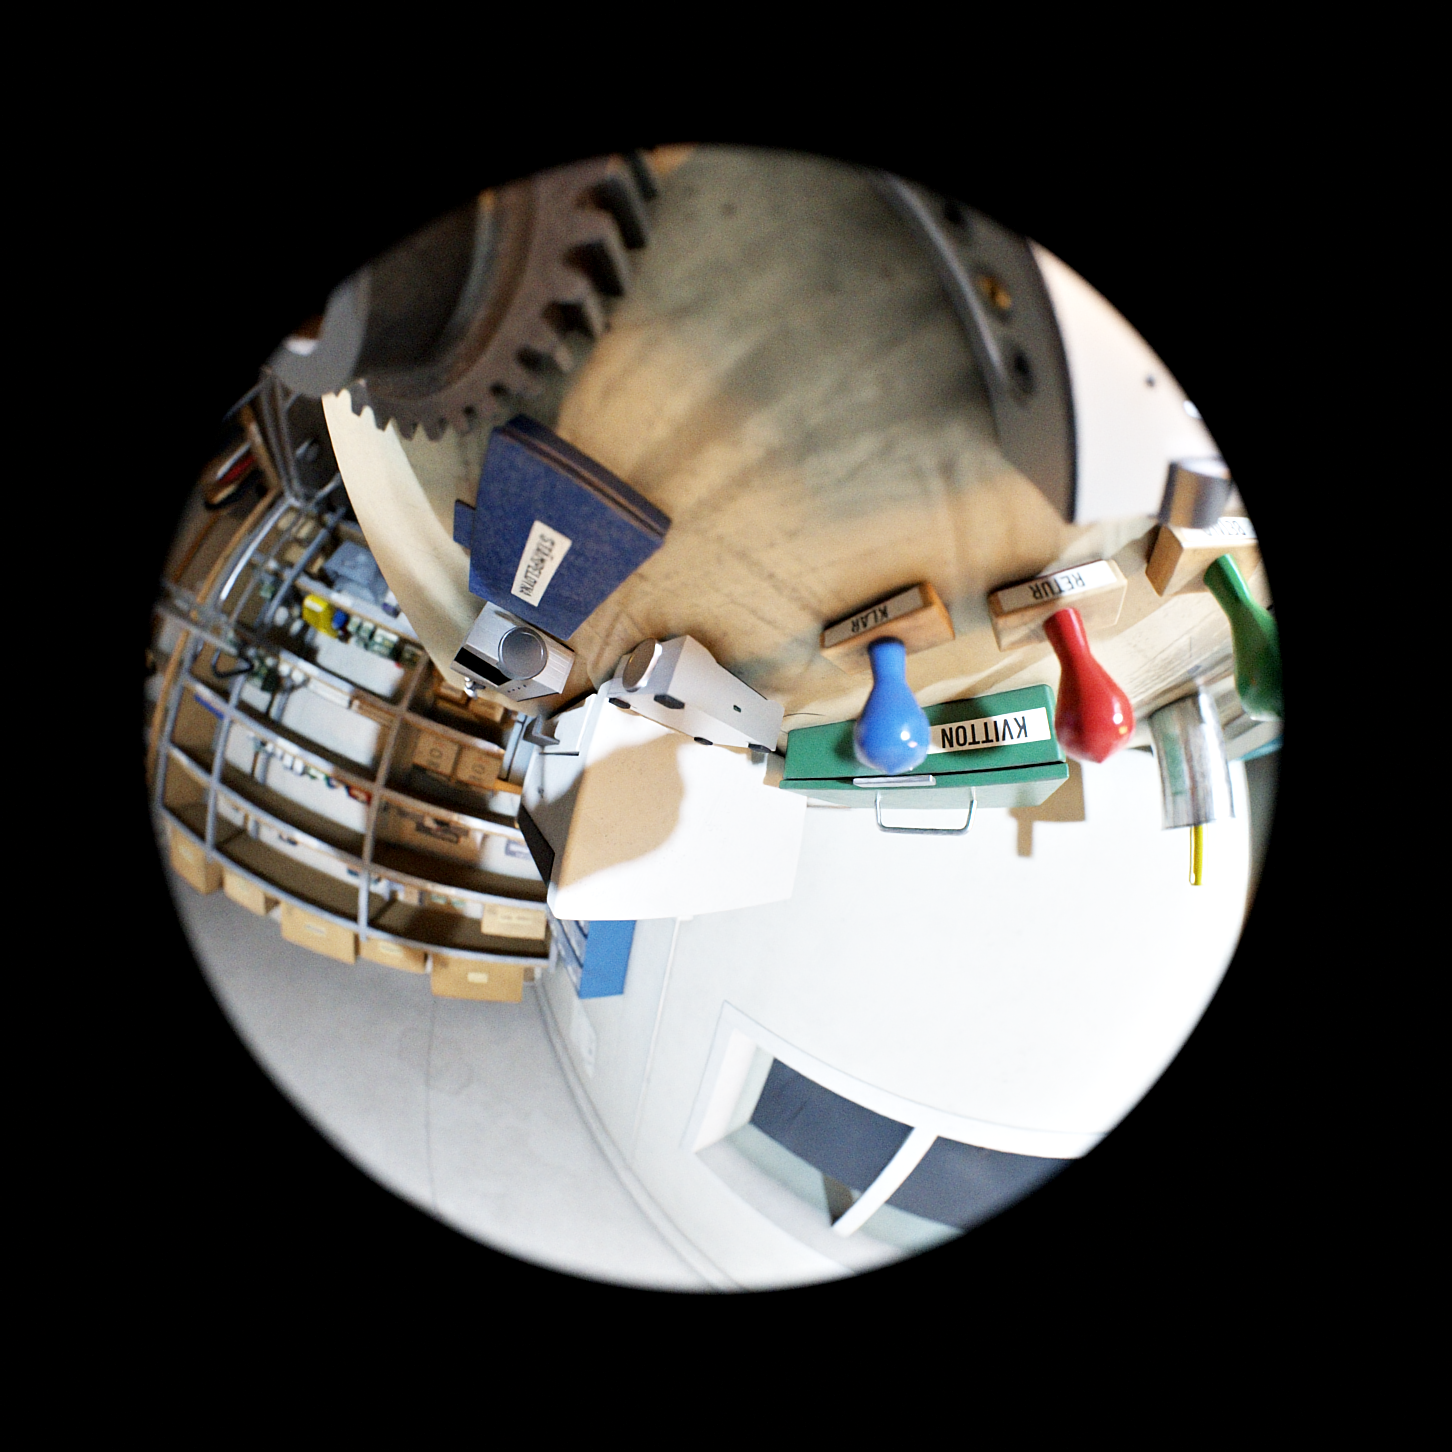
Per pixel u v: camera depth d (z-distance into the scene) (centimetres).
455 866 112.7
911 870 31.3
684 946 56.8
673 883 24.4
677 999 50.7
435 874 93.0
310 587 46.7
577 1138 31.5
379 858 73.7
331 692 63.0
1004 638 8.1
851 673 14.0
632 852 22.1
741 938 47.2
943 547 7.4
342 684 63.3
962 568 7.7
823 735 25.3
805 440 5.7
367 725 93.4
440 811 90.2
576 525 8.1
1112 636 5.7
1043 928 14.7
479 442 5.7
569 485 6.6
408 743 110.3
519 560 9.9
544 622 14.6
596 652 21.0
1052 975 10.8
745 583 12.0
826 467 6.3
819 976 33.4
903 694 9.3
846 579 10.3
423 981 75.4
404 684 111.0
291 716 56.4
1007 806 19.4
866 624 10.9
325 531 46.8
